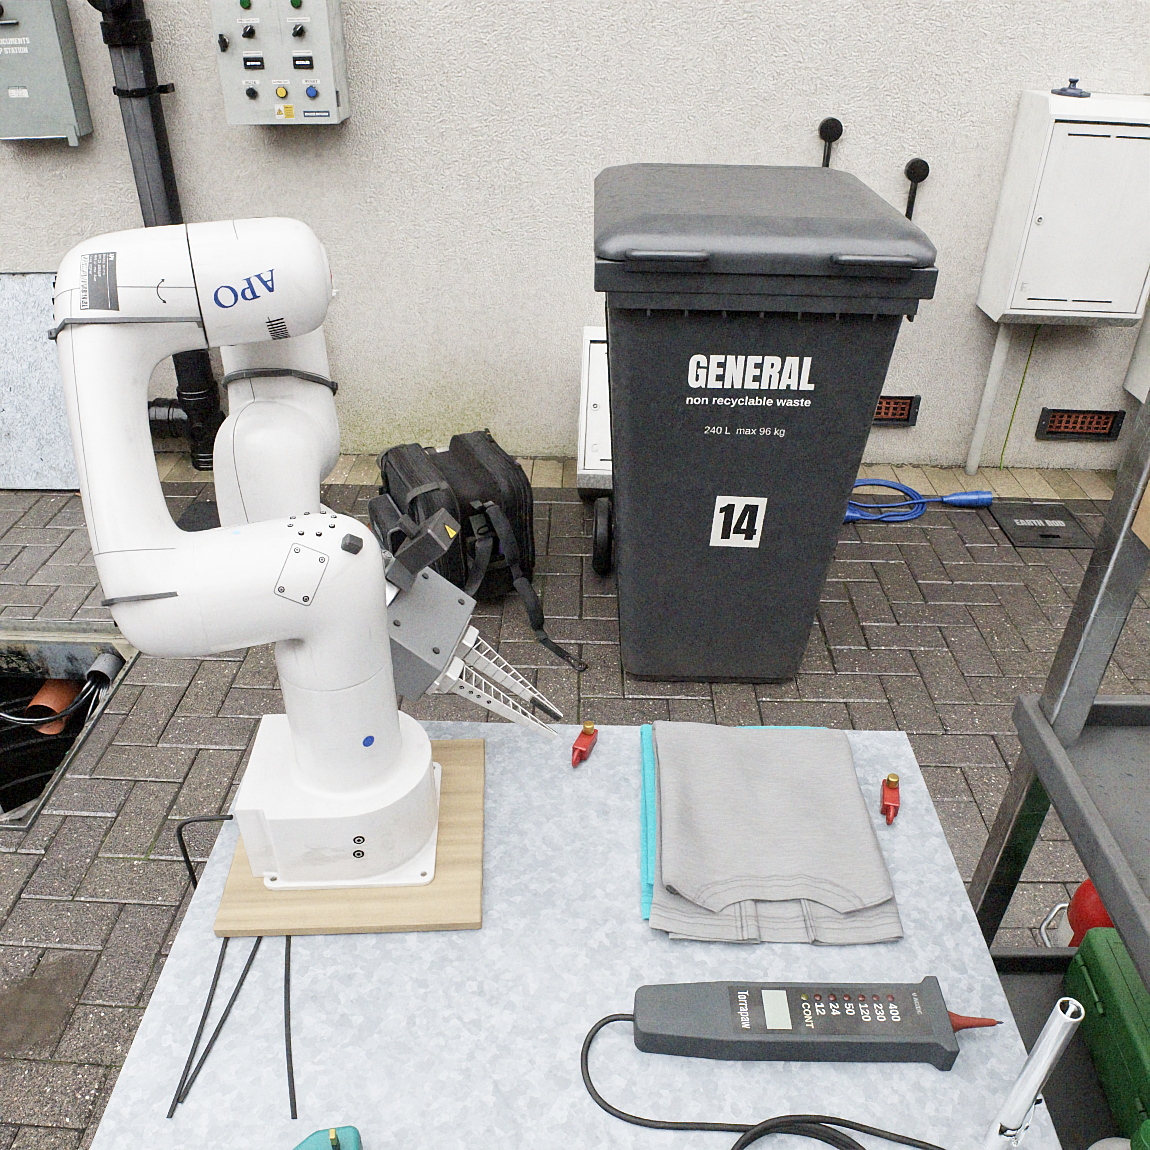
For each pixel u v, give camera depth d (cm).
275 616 59.4
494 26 247.4
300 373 70.0
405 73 254.3
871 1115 58.1
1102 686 218.0
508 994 65.3
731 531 192.3
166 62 253.8
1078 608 72.2
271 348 69.1
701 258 152.3
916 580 256.0
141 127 251.6
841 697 214.8
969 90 251.9
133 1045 61.6
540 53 250.7
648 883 72.1
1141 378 285.4
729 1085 59.8
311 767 68.5
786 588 200.8
